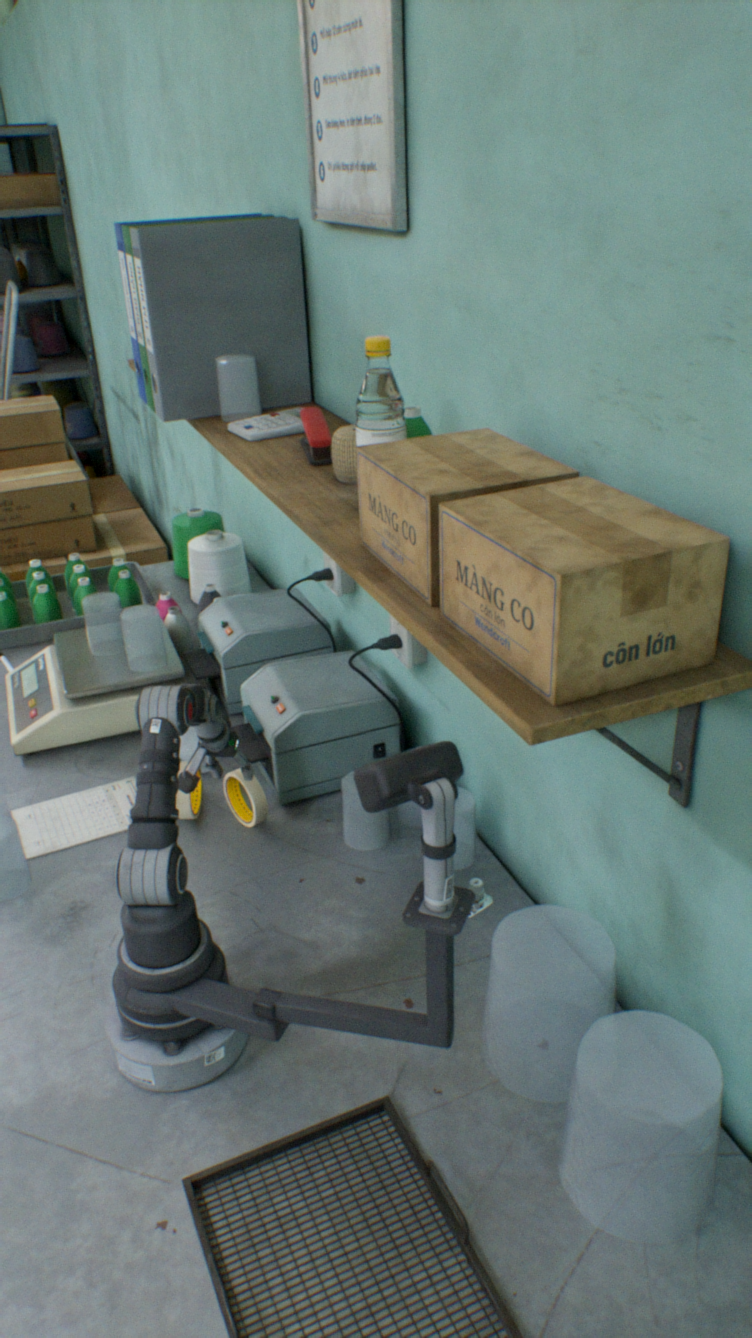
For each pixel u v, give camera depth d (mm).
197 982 1150
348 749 1665
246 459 1568
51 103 4443
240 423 1717
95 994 1311
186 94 2312
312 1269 976
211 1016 1120
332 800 1679
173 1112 1145
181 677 1911
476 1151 1085
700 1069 1140
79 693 1819
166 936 1116
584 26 945
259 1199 1046
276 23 1686
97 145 3567
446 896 963
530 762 1380
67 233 4606
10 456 4060
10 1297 966
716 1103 1124
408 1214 1024
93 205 3941
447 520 954
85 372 4891
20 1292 970
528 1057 1193
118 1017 1212
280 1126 1123
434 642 972
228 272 1746
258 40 1785
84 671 1883
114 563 2393
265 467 1524
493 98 1116
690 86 834
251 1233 1013
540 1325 924
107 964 1359
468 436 1176
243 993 1132
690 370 908
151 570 2642
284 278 1791
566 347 1085
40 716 1835
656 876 1141
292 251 1777
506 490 1013
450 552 964
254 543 2620
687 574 848
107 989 1318
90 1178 1075
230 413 1848
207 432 1732
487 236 1191
